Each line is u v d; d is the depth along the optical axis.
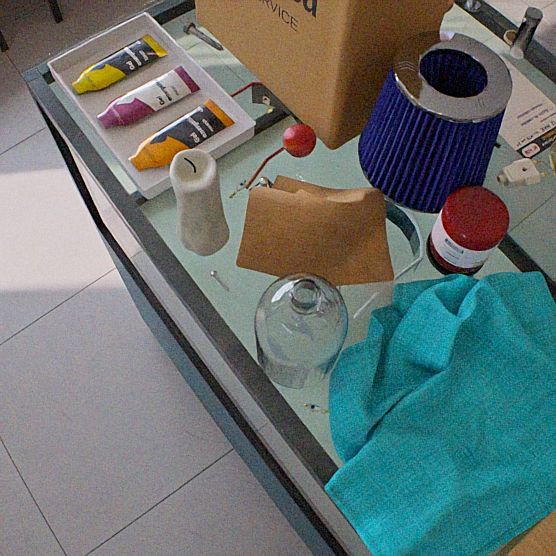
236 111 0.654
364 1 0.464
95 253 1.635
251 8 0.607
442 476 0.480
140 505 1.346
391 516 0.474
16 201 1.713
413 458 0.488
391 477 0.489
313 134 0.622
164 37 0.709
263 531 1.322
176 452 1.401
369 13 0.484
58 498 1.349
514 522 0.479
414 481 0.488
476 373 0.537
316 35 0.536
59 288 1.589
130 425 1.429
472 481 0.485
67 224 1.677
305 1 0.517
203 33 0.719
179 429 1.426
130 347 1.516
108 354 1.508
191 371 1.069
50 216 1.689
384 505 0.484
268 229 0.560
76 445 1.405
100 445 1.406
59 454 1.395
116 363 1.498
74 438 1.413
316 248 0.562
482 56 0.507
